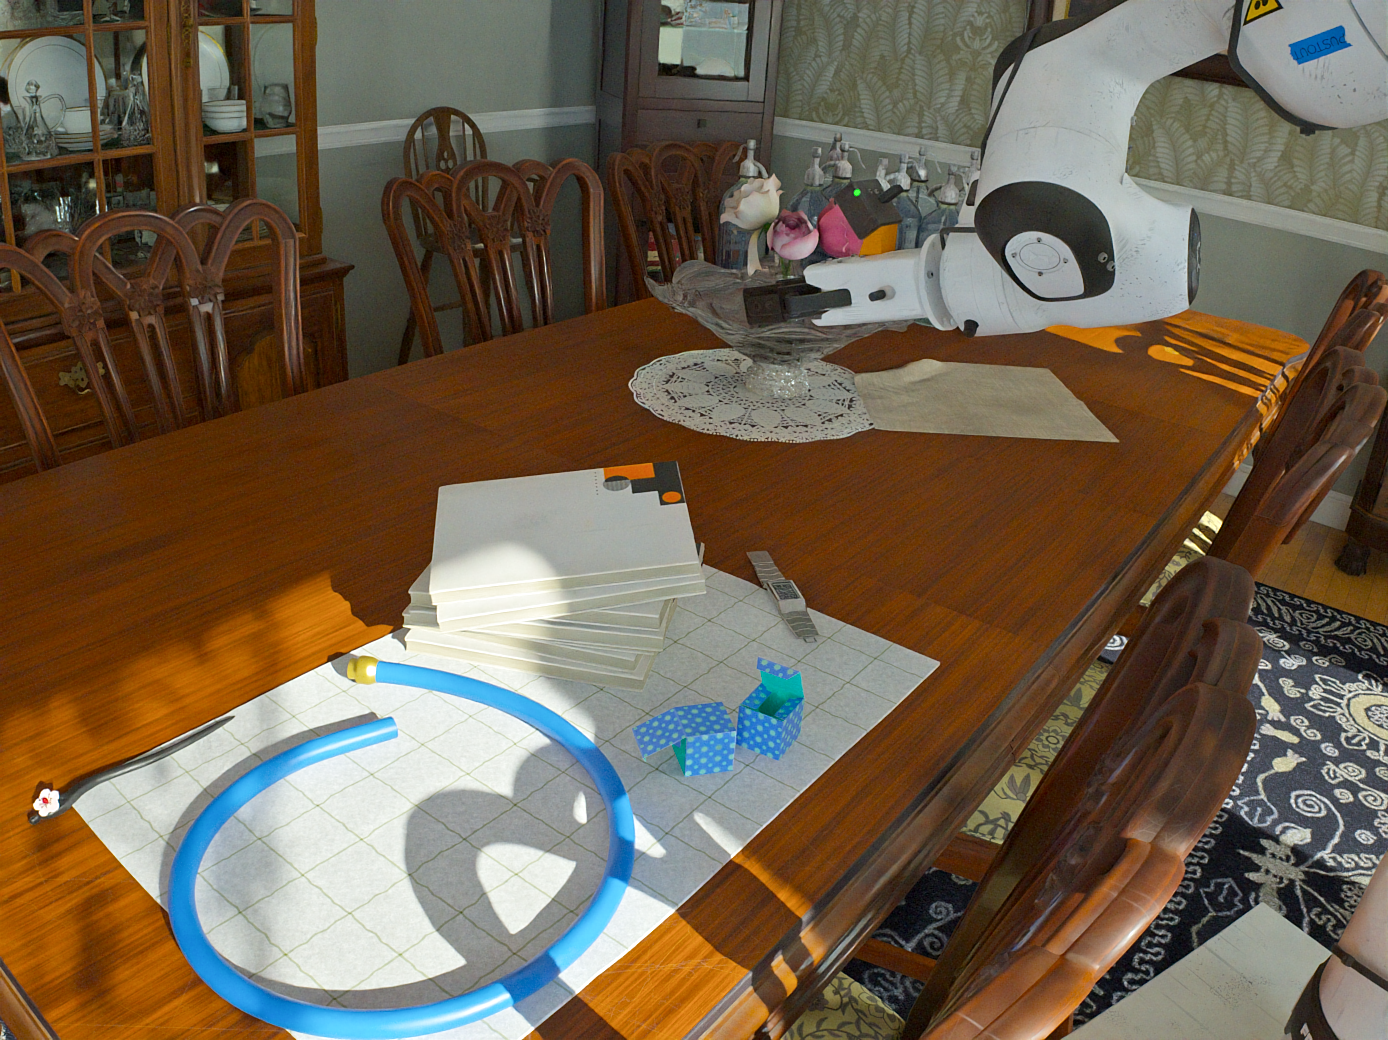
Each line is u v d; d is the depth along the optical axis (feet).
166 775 2.460
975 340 6.390
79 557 3.367
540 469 4.278
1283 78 1.633
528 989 1.968
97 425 7.537
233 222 5.263
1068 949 1.367
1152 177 10.643
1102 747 2.611
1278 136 9.774
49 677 2.766
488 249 6.660
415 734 2.711
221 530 3.623
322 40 9.688
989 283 2.526
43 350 7.023
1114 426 5.213
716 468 4.407
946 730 2.908
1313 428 4.012
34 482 3.833
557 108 12.393
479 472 4.212
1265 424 6.777
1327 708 7.487
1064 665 3.376
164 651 2.943
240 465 4.111
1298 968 2.404
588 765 2.594
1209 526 6.715
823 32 12.330
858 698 3.003
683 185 8.095
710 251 8.359
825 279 2.759
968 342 6.339
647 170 7.790
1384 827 6.266
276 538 3.605
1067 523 4.162
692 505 4.079
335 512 3.814
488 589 2.774
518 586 2.783
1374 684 7.804
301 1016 1.832
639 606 2.827
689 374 5.429
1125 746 2.171
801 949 2.256
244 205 5.284
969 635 3.365
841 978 3.374
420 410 4.761
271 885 2.184
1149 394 5.723
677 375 5.417
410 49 10.531
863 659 3.186
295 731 2.670
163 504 3.761
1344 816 6.368
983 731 2.967
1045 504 4.311
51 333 6.972
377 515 3.819
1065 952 1.366
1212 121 10.109
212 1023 1.854
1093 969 1.342
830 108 12.589
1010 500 4.322
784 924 2.239
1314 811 6.413
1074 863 1.884
